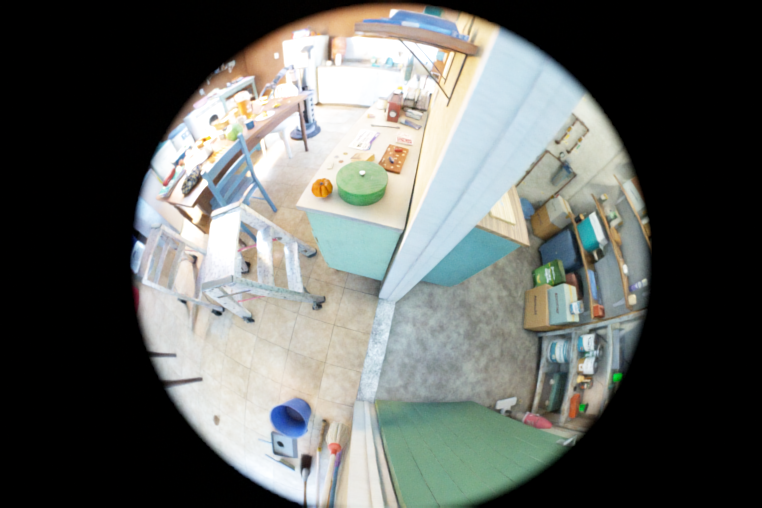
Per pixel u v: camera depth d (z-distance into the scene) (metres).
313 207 0.605
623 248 0.752
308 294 1.075
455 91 0.264
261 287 0.698
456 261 1.056
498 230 0.702
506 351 1.345
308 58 1.025
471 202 0.330
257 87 2.152
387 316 1.338
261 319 1.159
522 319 1.488
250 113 0.976
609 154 0.738
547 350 1.265
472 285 1.541
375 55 1.800
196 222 1.030
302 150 1.905
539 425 0.648
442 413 0.891
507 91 0.131
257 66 1.621
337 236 0.792
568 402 0.720
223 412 0.734
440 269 1.209
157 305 0.848
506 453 0.351
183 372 0.730
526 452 0.310
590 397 0.648
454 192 0.333
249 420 0.787
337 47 1.482
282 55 1.558
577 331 0.982
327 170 0.683
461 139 0.226
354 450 0.457
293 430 0.747
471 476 0.264
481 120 0.186
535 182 1.618
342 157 0.726
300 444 0.810
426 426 0.702
